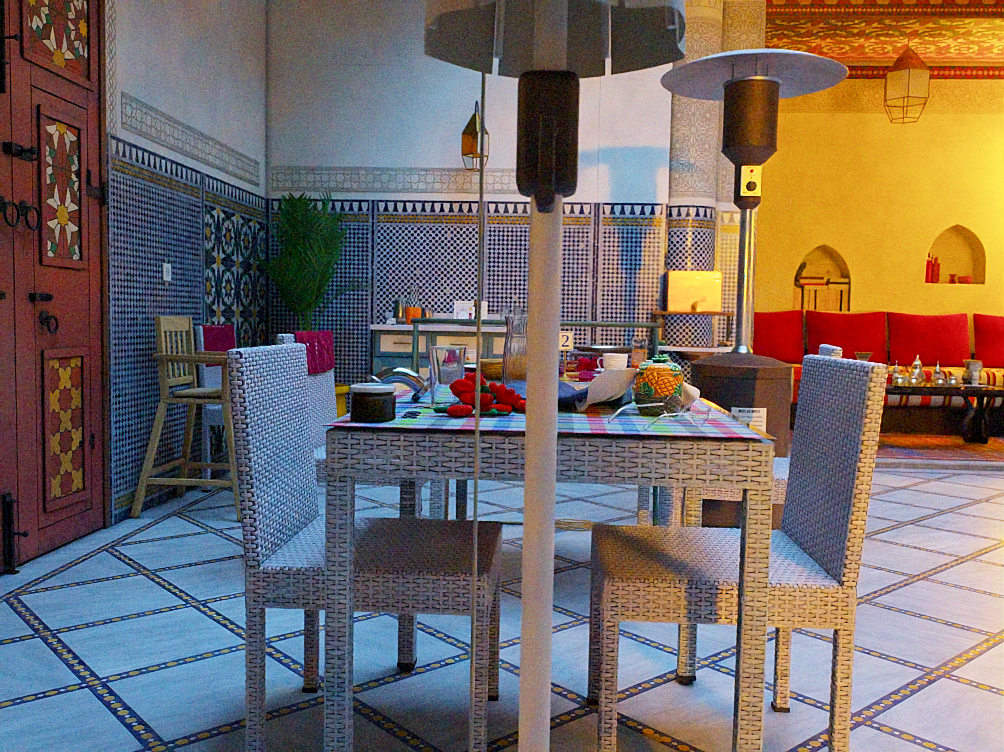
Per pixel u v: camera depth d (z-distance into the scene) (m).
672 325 5.978
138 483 4.108
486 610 1.777
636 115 5.705
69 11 3.529
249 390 1.795
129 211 4.041
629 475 1.569
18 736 1.993
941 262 8.424
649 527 2.215
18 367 3.255
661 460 1.565
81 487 3.705
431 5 0.970
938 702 2.274
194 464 4.554
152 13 4.223
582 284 5.797
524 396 2.087
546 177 1.000
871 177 8.158
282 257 5.490
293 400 2.098
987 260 8.141
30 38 3.277
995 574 3.466
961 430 7.025
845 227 8.203
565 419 1.767
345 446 1.601
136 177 4.099
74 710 2.128
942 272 8.430
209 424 4.704
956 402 7.425
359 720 2.106
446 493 3.529
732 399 3.909
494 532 2.106
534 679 1.072
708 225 5.948
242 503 1.787
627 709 2.195
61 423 3.544
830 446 1.899
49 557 3.434
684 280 5.594
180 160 4.569
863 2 5.913
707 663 2.503
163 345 4.128
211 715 2.117
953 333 8.033
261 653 1.812
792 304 8.282
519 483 5.175
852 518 1.729
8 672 2.343
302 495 2.120
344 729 1.636
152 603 2.919
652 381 1.837
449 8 0.934
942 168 8.113
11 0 3.162
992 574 3.465
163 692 2.239
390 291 5.880
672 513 2.875
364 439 1.599
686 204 5.904
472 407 1.831
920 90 6.658
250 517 1.791
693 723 2.126
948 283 8.229
